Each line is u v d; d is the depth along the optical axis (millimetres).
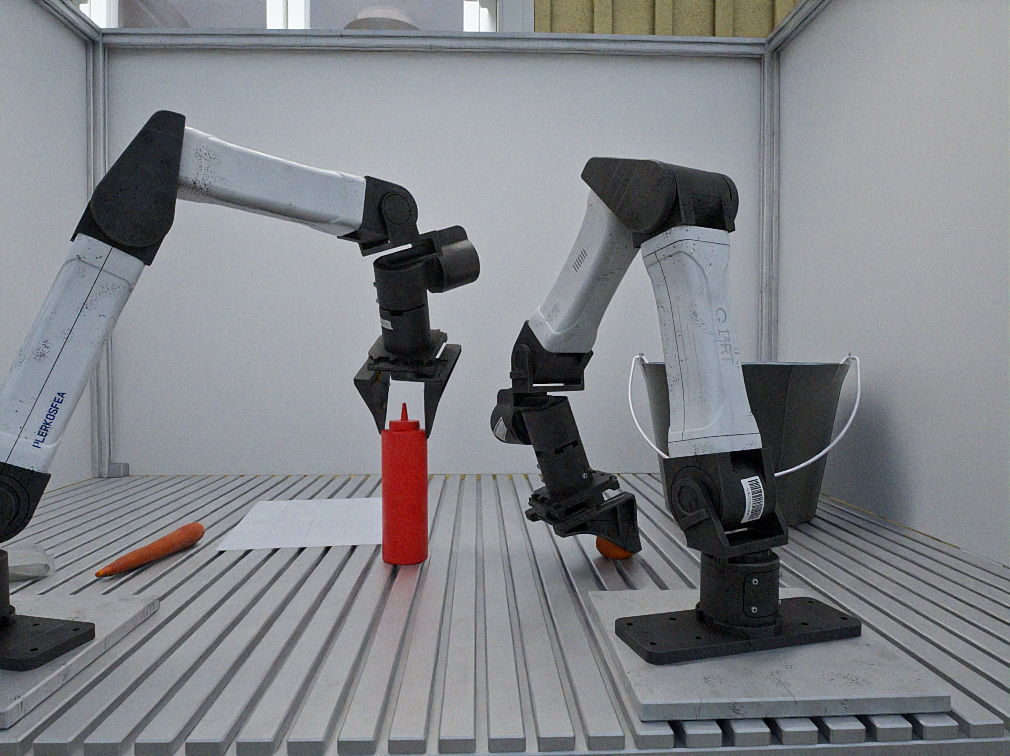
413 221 728
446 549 863
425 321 777
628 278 1413
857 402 964
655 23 1689
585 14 1696
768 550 552
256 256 1383
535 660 547
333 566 791
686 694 462
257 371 1391
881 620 626
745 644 526
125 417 1385
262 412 1395
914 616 635
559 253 1405
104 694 486
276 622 623
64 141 1261
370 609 657
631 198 602
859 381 982
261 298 1387
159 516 1037
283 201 661
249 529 958
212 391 1390
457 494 1208
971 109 840
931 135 916
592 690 497
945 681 506
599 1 1680
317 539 907
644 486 1283
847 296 1131
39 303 1191
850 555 836
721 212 599
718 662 510
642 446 1426
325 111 1378
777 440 945
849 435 1125
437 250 763
